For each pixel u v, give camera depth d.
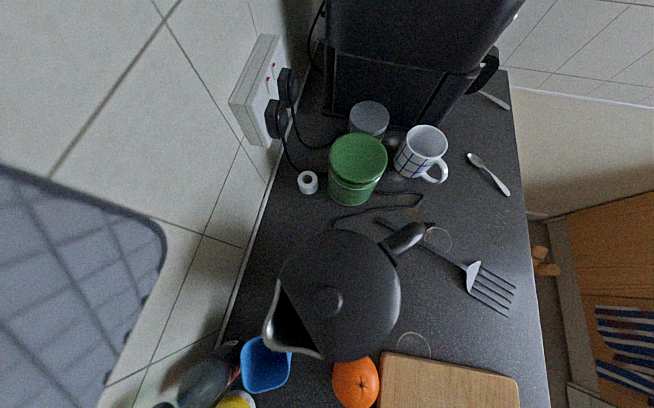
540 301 1.219
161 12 0.154
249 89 0.259
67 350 0.104
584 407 0.984
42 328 0.093
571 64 0.543
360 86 0.404
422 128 0.410
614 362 0.897
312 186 0.412
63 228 0.094
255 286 0.381
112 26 0.126
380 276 0.177
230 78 0.249
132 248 0.127
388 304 0.170
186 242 0.229
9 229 0.078
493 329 0.361
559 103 0.644
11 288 0.082
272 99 0.294
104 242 0.111
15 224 0.080
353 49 0.343
